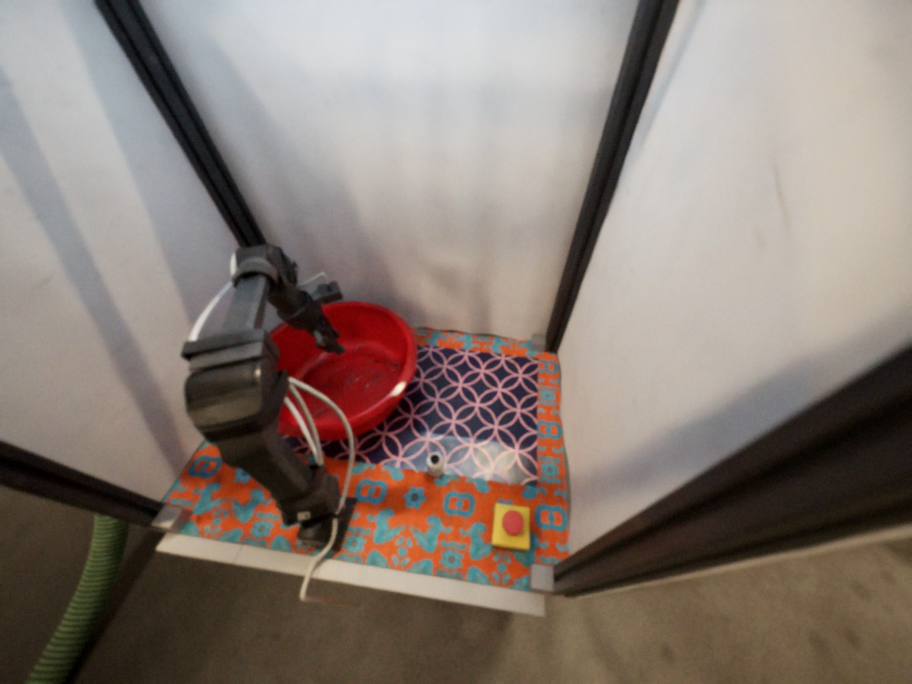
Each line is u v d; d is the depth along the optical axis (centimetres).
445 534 64.4
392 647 108.2
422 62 52.9
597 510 50.7
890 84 17.1
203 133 64.0
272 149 66.4
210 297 74.1
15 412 45.5
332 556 61.6
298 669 104.4
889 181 16.4
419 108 57.8
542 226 71.0
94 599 107.9
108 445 57.2
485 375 90.2
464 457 74.7
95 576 109.6
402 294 92.0
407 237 78.5
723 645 109.8
